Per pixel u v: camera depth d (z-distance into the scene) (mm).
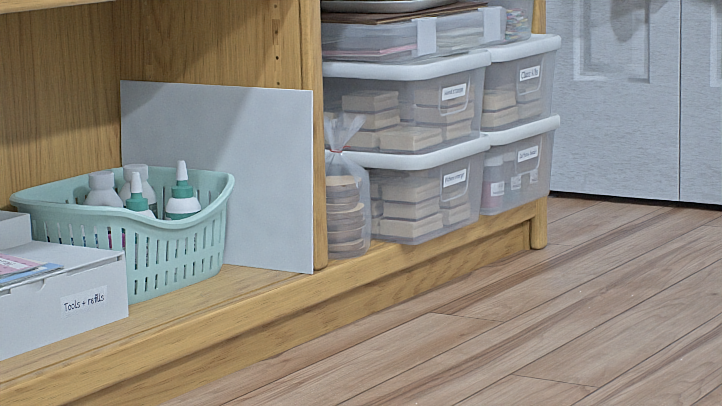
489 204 2491
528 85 2587
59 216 2029
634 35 2973
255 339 2121
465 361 2108
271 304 2097
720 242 2722
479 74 2393
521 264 2609
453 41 2358
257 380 2053
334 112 2361
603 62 3012
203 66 2220
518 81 2663
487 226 2549
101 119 2273
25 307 1842
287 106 2154
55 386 1782
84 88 2240
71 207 2006
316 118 2149
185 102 2240
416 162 2274
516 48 2461
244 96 2188
